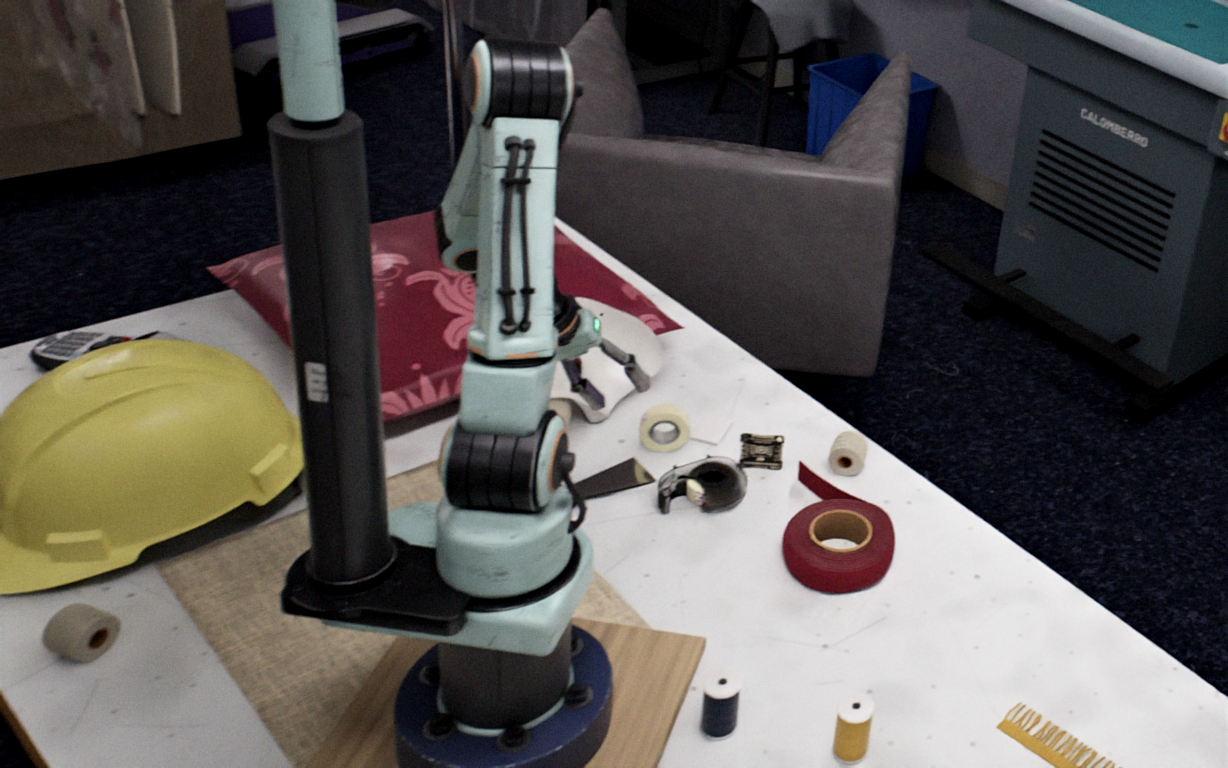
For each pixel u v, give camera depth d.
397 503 1.433
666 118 4.203
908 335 3.330
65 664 1.205
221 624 1.264
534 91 1.002
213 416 1.311
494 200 1.004
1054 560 2.689
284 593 1.038
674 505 1.499
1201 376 3.315
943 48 4.024
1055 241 3.297
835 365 2.597
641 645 1.295
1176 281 3.086
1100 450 3.040
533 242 1.020
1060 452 3.008
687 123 4.196
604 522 1.458
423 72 4.201
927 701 1.313
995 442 3.001
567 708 1.163
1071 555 2.711
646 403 1.651
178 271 3.075
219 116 3.497
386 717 1.183
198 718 1.176
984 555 1.509
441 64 4.273
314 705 1.202
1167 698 1.368
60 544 1.261
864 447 1.594
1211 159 2.936
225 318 1.669
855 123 2.715
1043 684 1.357
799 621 1.377
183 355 1.331
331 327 0.942
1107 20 2.908
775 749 1.236
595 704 1.171
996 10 3.173
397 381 1.501
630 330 1.657
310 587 1.047
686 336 1.792
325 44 0.866
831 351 2.579
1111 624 1.447
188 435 1.291
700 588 1.395
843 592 1.423
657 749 1.195
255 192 3.422
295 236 0.909
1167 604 2.633
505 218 1.001
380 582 1.058
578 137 2.378
